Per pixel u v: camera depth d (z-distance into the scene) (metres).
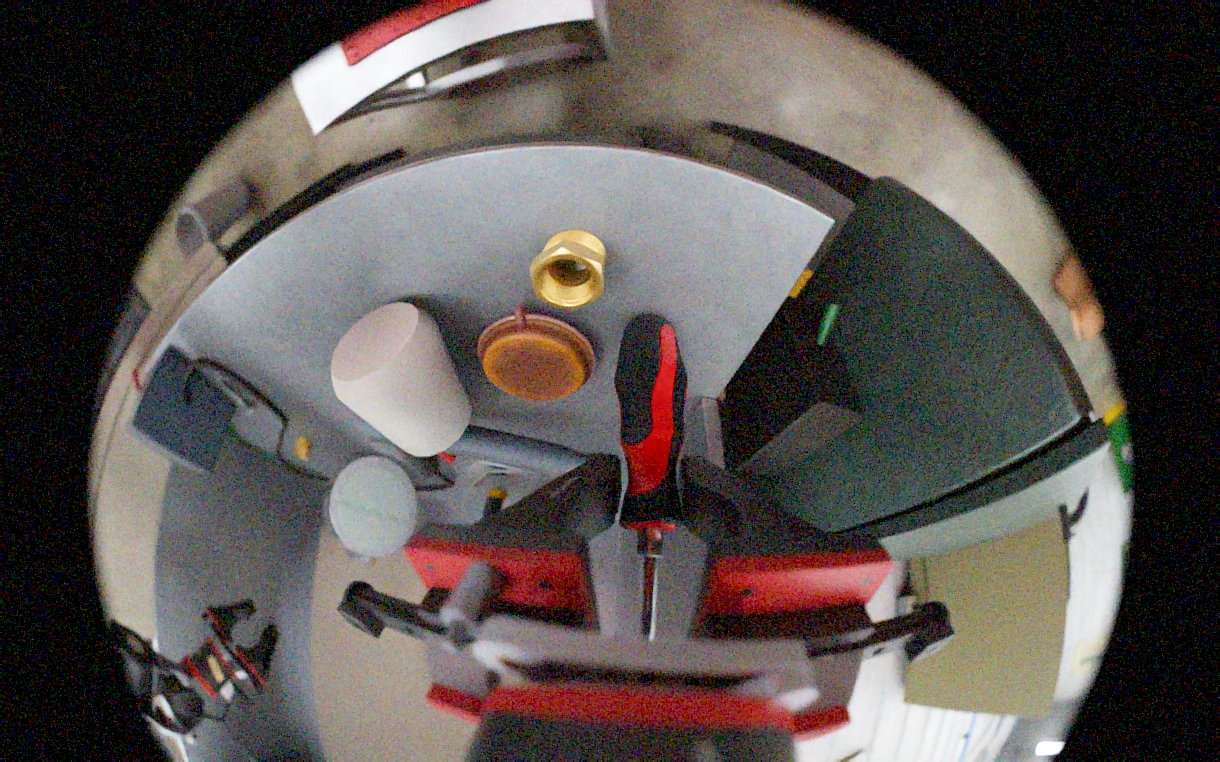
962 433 0.078
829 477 0.192
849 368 0.166
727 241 0.087
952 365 0.078
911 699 0.438
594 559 0.546
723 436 0.397
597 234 0.091
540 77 0.207
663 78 0.213
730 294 0.113
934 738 0.411
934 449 0.098
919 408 0.107
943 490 0.092
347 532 0.267
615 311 0.131
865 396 0.153
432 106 0.213
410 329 0.103
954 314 0.067
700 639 0.057
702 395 0.192
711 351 0.151
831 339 0.177
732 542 0.054
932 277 0.073
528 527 0.078
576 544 0.057
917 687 0.438
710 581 0.053
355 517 0.280
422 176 0.054
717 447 0.180
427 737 0.366
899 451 0.125
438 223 0.077
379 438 0.195
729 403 0.278
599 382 0.187
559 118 0.340
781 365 0.188
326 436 0.264
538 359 0.141
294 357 0.131
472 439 0.195
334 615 0.414
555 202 0.076
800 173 0.308
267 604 0.318
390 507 0.330
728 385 0.281
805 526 0.070
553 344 0.131
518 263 0.103
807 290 0.201
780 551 0.051
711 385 0.181
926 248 0.068
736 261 0.095
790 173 0.317
